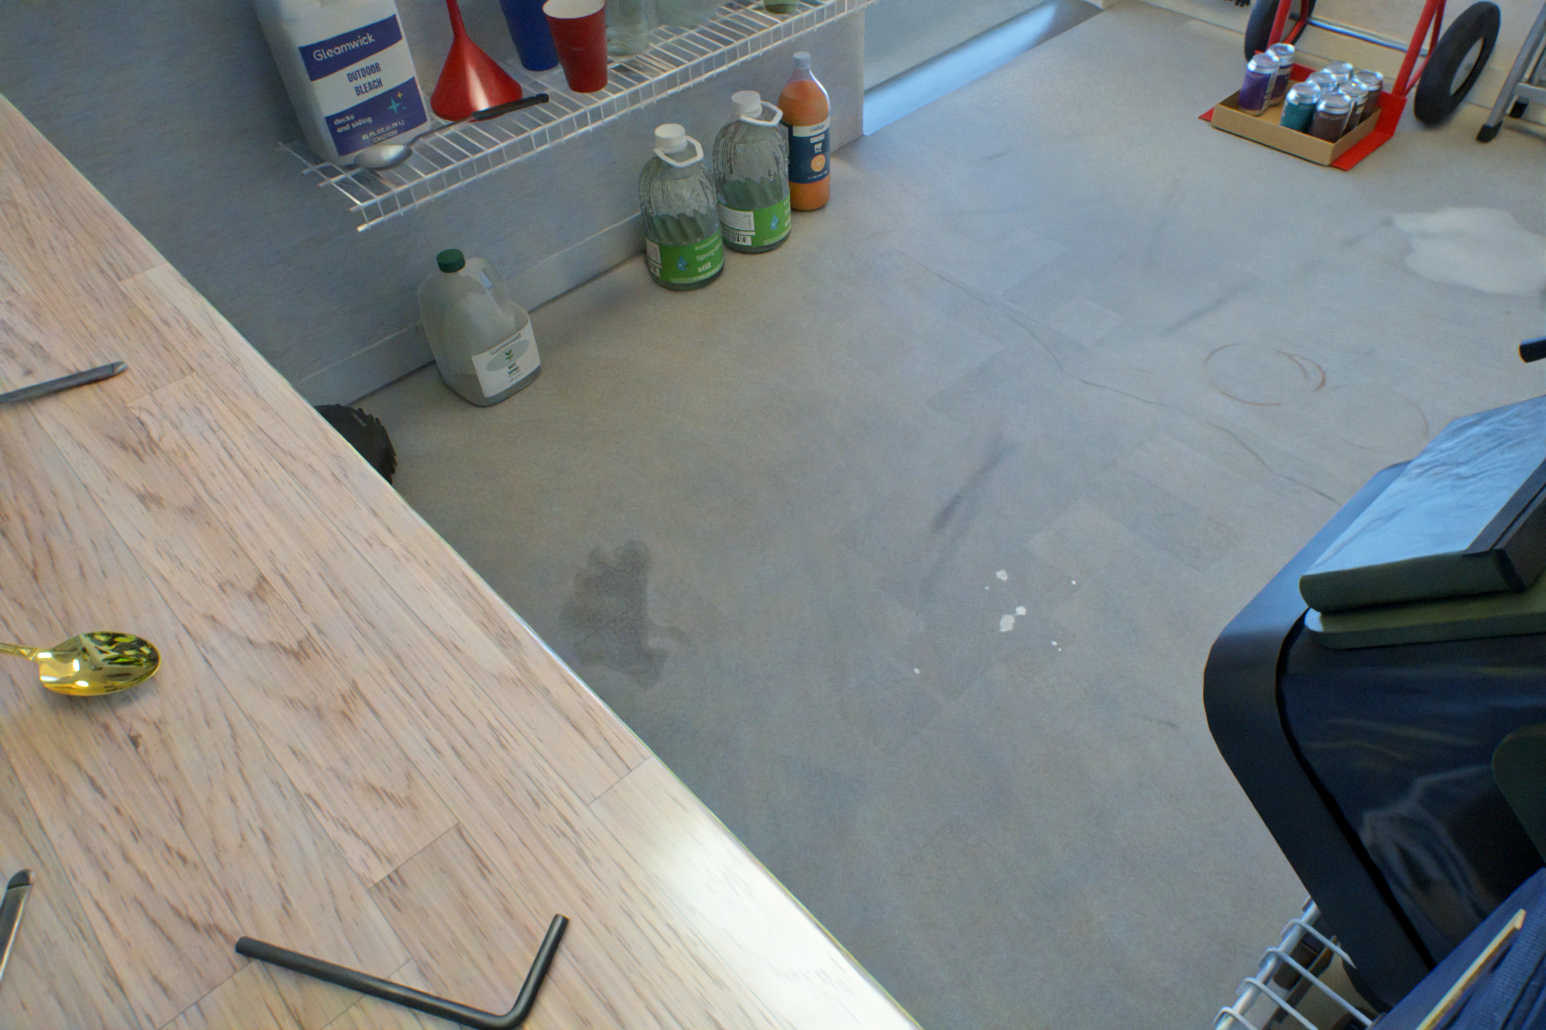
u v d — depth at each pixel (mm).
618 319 2087
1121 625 1541
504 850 376
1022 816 1348
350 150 1543
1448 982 311
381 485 502
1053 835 1329
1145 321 2013
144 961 355
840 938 1254
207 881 373
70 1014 345
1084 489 1726
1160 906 1264
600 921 357
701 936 352
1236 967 1214
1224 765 1384
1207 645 1511
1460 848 509
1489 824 488
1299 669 551
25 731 418
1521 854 484
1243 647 585
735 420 1874
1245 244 2167
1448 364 1893
